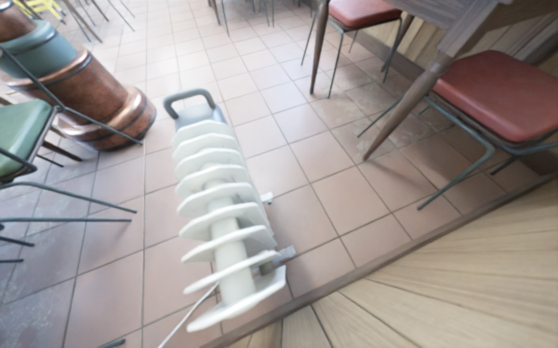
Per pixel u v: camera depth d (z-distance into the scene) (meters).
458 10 0.413
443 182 0.887
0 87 1.589
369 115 1.158
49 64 0.764
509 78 0.596
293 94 1.309
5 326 0.682
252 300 0.195
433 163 0.946
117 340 0.643
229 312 0.190
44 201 0.958
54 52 0.765
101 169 1.050
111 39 1.985
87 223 0.880
